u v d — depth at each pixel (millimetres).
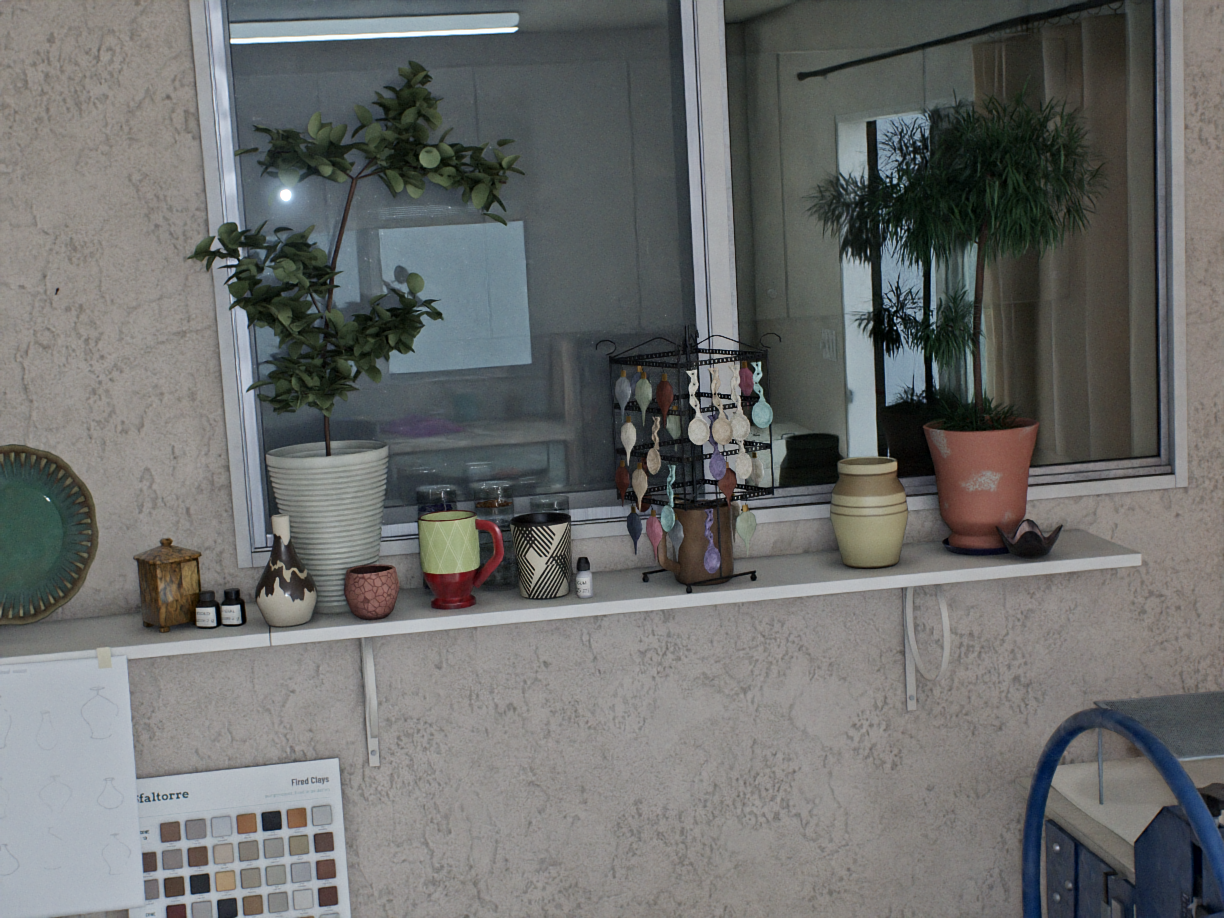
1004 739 3178
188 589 2767
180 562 2758
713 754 3094
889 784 3154
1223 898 2002
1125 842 2653
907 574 2865
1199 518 3185
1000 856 3204
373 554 2826
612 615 3033
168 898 2934
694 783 3093
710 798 3102
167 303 2854
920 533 3106
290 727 2969
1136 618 3190
